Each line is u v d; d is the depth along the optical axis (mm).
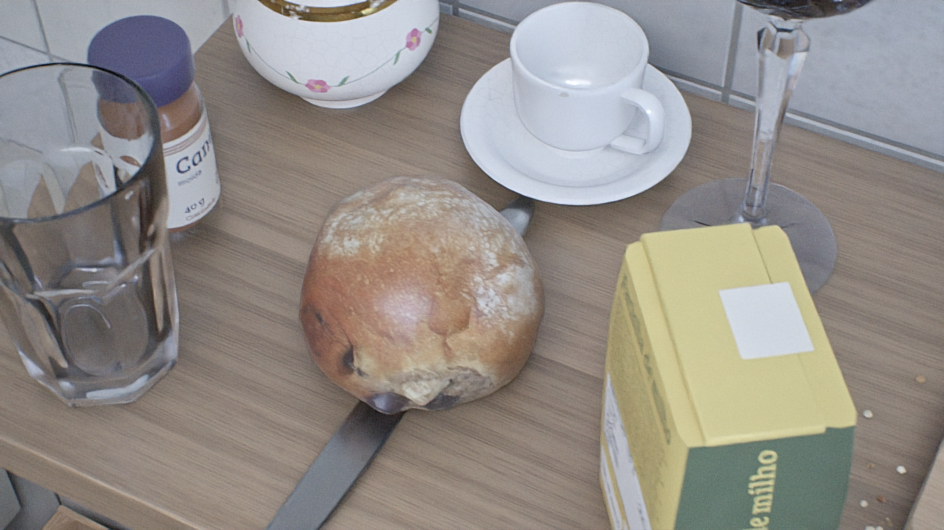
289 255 713
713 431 476
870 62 727
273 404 658
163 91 651
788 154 750
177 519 623
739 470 491
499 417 652
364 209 640
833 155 750
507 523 618
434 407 641
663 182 740
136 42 657
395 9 728
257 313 690
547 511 621
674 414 485
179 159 679
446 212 631
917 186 735
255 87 787
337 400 659
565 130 712
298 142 761
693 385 487
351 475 628
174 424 652
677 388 491
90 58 652
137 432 649
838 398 488
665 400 491
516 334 633
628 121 722
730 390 486
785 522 511
